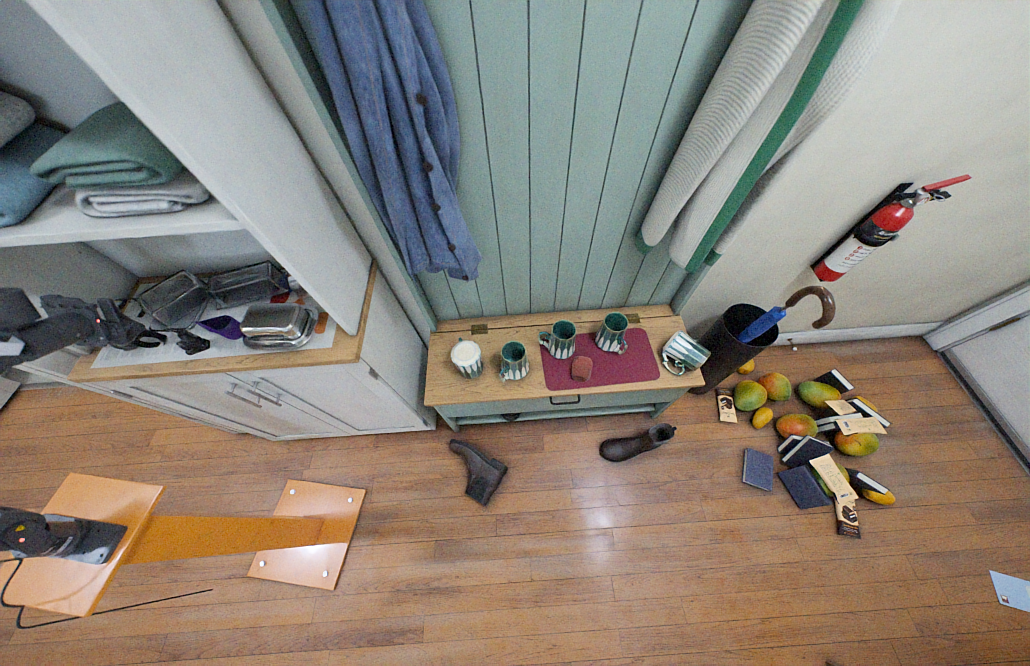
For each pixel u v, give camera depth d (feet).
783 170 2.131
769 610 3.892
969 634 3.732
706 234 2.480
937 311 4.972
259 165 1.827
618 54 1.883
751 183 2.075
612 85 2.016
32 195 1.806
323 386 3.248
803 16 1.453
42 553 1.969
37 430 5.274
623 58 1.901
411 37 1.483
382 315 3.353
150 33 1.302
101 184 1.638
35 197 1.819
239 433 5.139
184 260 3.042
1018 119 2.466
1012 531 4.187
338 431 4.584
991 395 4.826
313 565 4.228
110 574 2.062
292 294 3.027
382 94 1.579
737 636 3.790
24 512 1.860
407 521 4.471
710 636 3.798
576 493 4.568
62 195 1.902
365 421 4.331
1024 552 4.078
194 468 4.905
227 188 1.608
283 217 1.991
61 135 1.985
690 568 4.114
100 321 2.122
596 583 4.073
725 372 4.429
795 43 1.518
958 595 3.900
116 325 2.183
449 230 2.263
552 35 1.791
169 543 2.580
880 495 4.251
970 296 4.651
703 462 4.707
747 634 3.796
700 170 2.129
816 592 3.958
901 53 2.052
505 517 4.455
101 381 2.808
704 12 1.747
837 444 4.616
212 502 4.670
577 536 4.320
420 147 1.839
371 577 4.180
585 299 3.957
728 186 2.177
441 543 4.334
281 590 4.146
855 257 3.316
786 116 1.772
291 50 1.652
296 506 4.570
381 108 1.623
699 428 4.939
